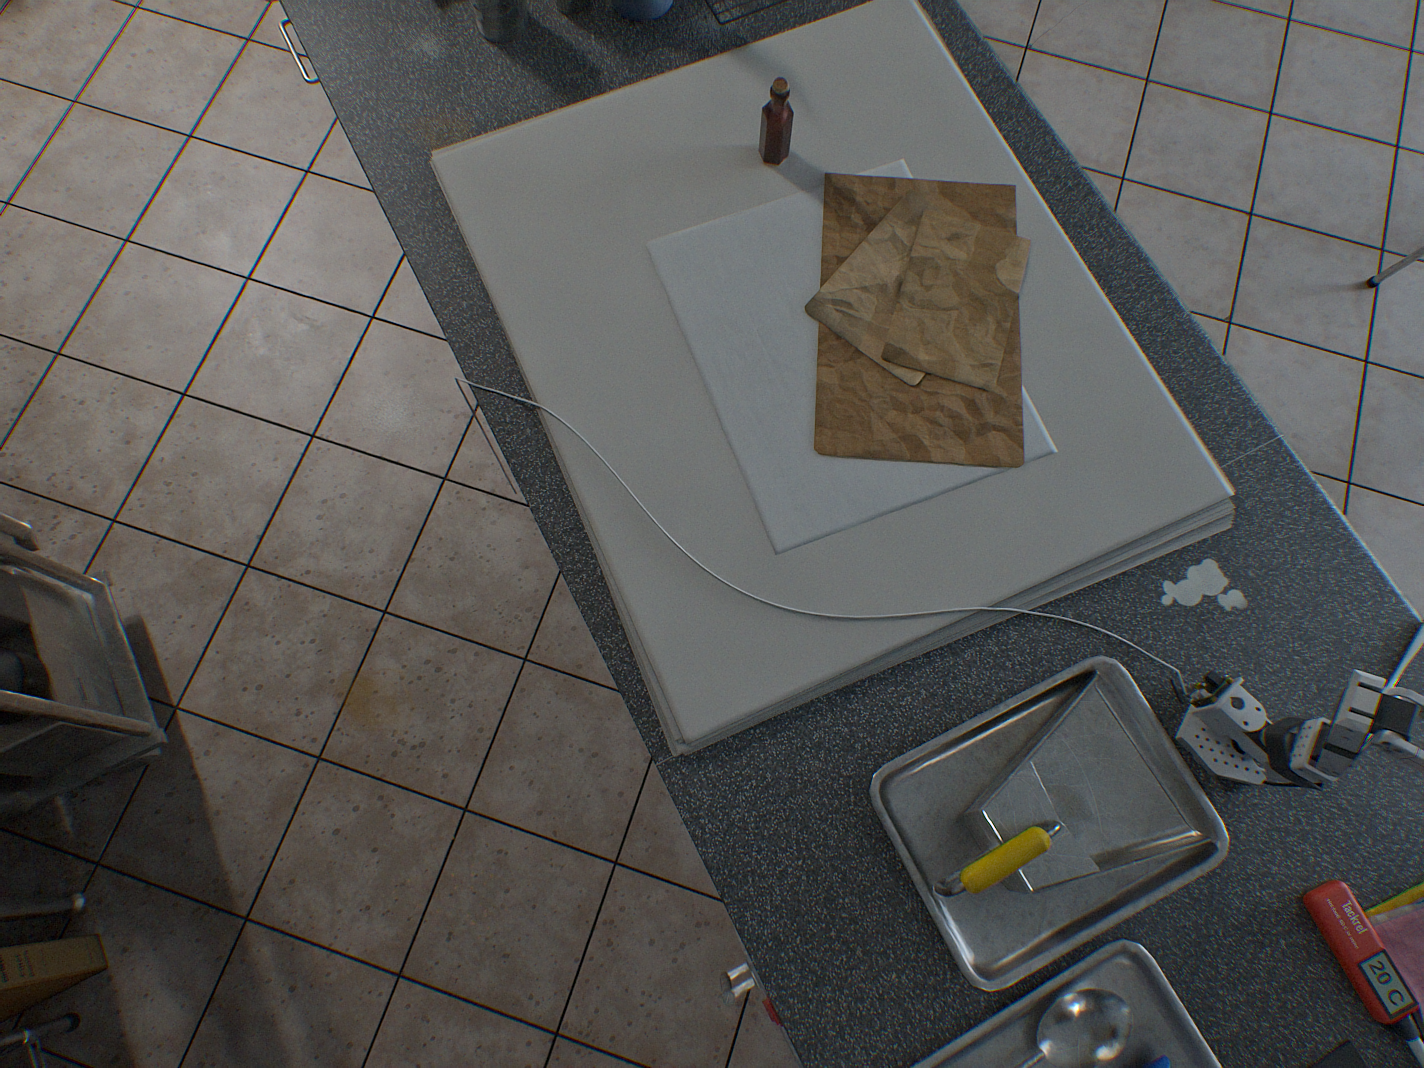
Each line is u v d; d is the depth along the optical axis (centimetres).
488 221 120.0
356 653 193.4
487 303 118.5
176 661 192.4
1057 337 116.1
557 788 186.0
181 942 176.9
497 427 113.5
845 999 95.4
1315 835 100.7
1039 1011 95.1
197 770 186.1
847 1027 94.6
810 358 114.8
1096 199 124.2
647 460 110.6
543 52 130.2
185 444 206.5
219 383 211.0
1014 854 86.7
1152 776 101.8
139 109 232.6
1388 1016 93.2
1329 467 208.4
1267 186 230.1
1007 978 93.8
